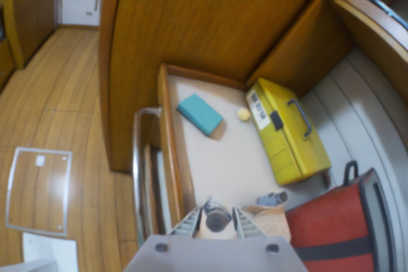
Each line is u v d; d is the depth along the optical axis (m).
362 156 0.367
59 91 1.133
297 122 0.404
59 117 1.034
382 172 0.296
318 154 0.368
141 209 0.233
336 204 0.206
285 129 0.363
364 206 0.154
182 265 0.053
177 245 0.067
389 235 0.193
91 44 1.597
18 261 0.402
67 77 1.237
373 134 0.336
